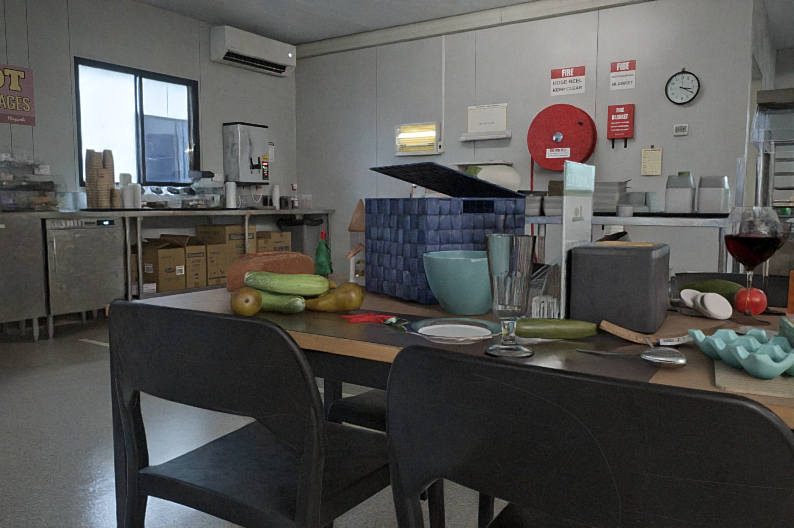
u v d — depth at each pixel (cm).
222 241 578.8
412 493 82.5
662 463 59.8
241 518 108.3
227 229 576.4
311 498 98.4
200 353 99.2
